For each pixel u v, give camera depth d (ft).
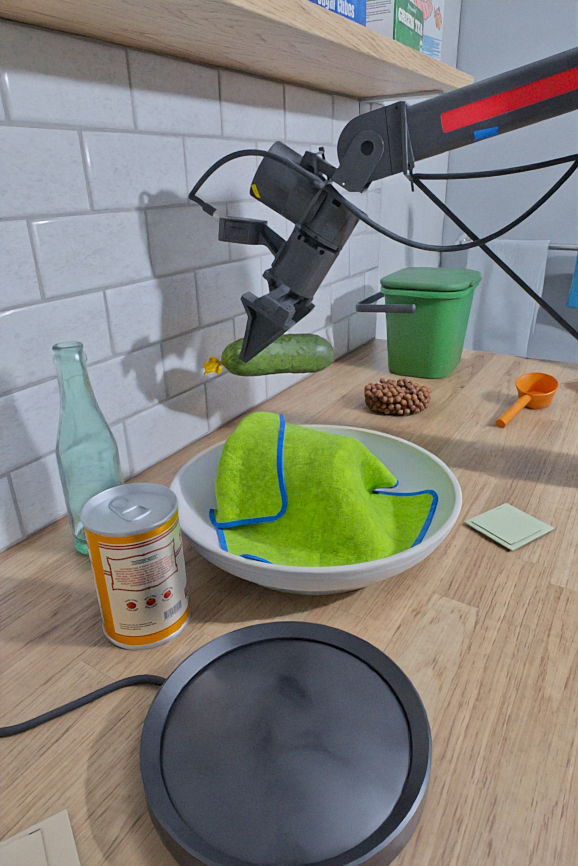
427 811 1.082
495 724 1.250
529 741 1.211
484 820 1.065
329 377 3.436
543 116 1.704
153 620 1.449
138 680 1.362
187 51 2.014
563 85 1.662
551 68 1.649
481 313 4.960
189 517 1.824
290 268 2.017
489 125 1.734
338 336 3.694
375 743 1.157
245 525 1.865
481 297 4.924
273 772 1.105
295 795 1.063
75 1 1.428
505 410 2.896
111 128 1.923
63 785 1.146
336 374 3.485
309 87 2.902
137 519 1.410
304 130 2.901
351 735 1.175
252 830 1.008
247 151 1.883
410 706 1.226
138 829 1.064
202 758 1.136
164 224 2.205
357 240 3.660
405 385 2.975
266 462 1.787
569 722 1.250
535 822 1.060
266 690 1.283
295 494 1.750
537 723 1.250
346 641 1.398
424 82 2.823
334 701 1.252
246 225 2.023
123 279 2.086
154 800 1.040
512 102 1.702
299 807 1.043
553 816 1.069
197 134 2.271
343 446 1.751
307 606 1.607
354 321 3.857
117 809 1.099
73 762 1.191
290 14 1.698
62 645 1.493
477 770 1.154
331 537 1.680
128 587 1.393
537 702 1.299
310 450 1.761
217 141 2.370
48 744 1.230
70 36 1.735
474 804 1.092
